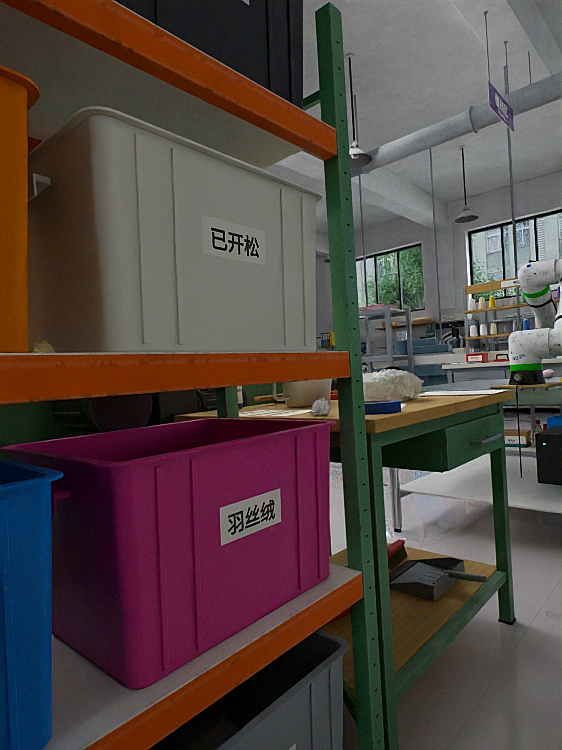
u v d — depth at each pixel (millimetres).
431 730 1191
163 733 582
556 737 1145
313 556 853
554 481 2553
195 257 677
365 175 7137
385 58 4883
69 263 639
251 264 760
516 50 4183
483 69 5164
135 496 587
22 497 491
